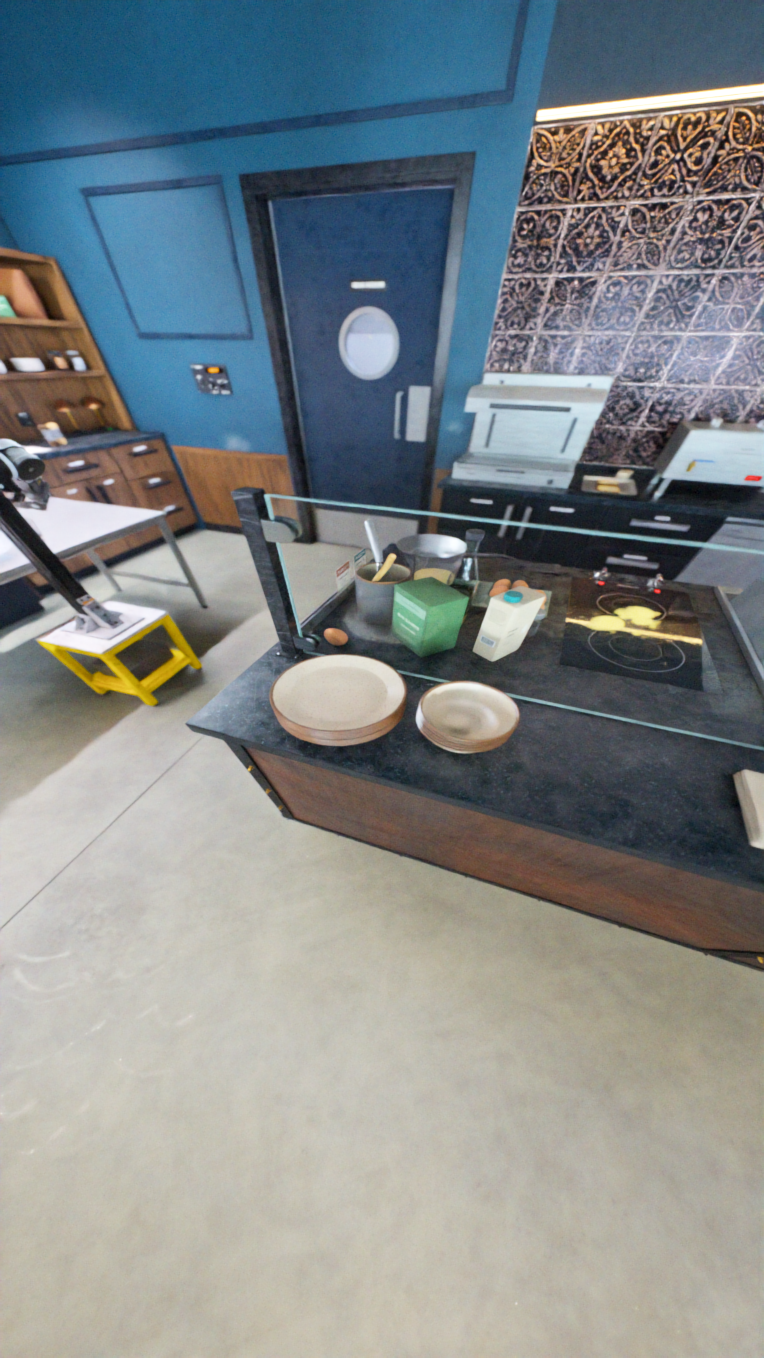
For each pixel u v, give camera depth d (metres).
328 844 1.301
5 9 1.514
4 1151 0.796
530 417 1.954
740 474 1.664
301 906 1.155
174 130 1.635
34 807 1.389
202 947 1.072
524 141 1.404
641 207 1.443
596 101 1.301
